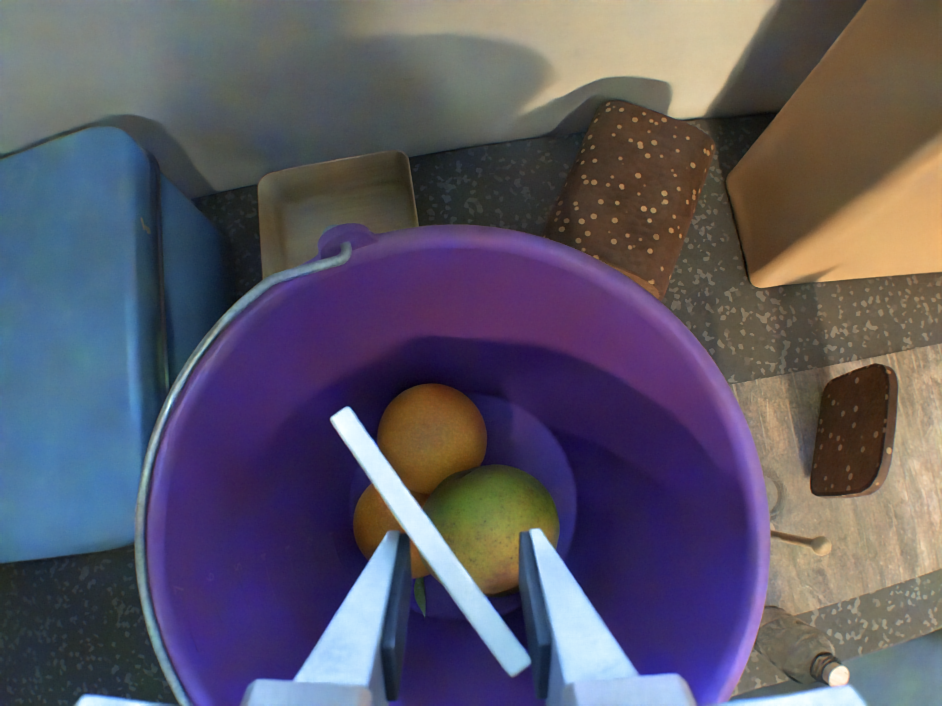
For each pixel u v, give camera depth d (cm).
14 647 41.4
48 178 31.4
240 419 26.7
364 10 32.8
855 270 44.0
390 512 35.4
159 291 32.8
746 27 38.3
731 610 21.4
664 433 27.5
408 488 35.1
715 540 23.8
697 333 45.8
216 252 43.7
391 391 40.0
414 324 31.6
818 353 45.2
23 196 31.2
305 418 32.8
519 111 46.3
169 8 29.1
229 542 26.8
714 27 38.2
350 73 38.4
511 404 44.2
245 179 49.2
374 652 7.7
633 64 41.8
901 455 43.1
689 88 45.7
